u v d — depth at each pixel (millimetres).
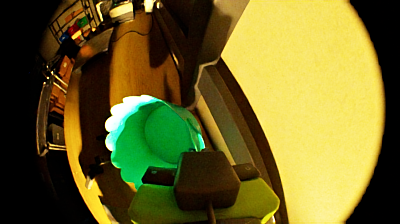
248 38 99
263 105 122
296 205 77
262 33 80
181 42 184
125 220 151
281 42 67
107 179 210
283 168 110
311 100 61
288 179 101
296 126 83
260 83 114
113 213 144
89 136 234
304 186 70
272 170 133
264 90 112
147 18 533
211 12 62
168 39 438
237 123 126
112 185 209
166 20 223
